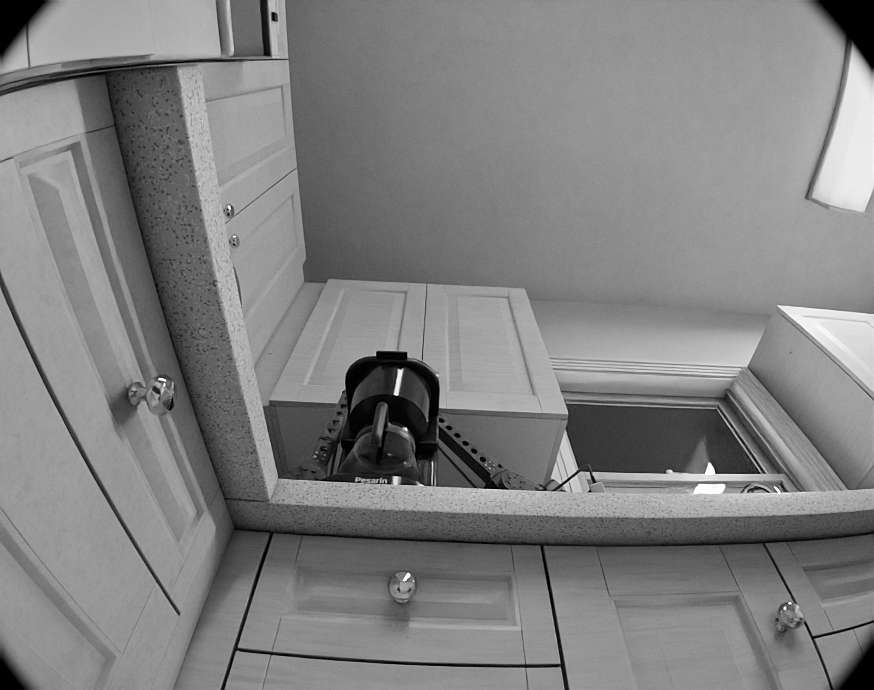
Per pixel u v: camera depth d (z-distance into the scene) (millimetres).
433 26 1767
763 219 2172
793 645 458
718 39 1735
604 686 435
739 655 458
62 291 280
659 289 2414
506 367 1345
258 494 538
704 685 432
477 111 1953
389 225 2251
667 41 1758
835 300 2411
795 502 571
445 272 2386
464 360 1366
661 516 554
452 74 1870
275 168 1347
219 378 440
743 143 1973
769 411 1719
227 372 436
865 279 2326
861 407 1362
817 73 1761
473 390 1256
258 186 1225
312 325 1495
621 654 463
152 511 385
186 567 444
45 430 261
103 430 318
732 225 2199
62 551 272
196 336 413
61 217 267
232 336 420
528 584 532
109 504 331
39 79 767
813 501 572
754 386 1853
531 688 434
